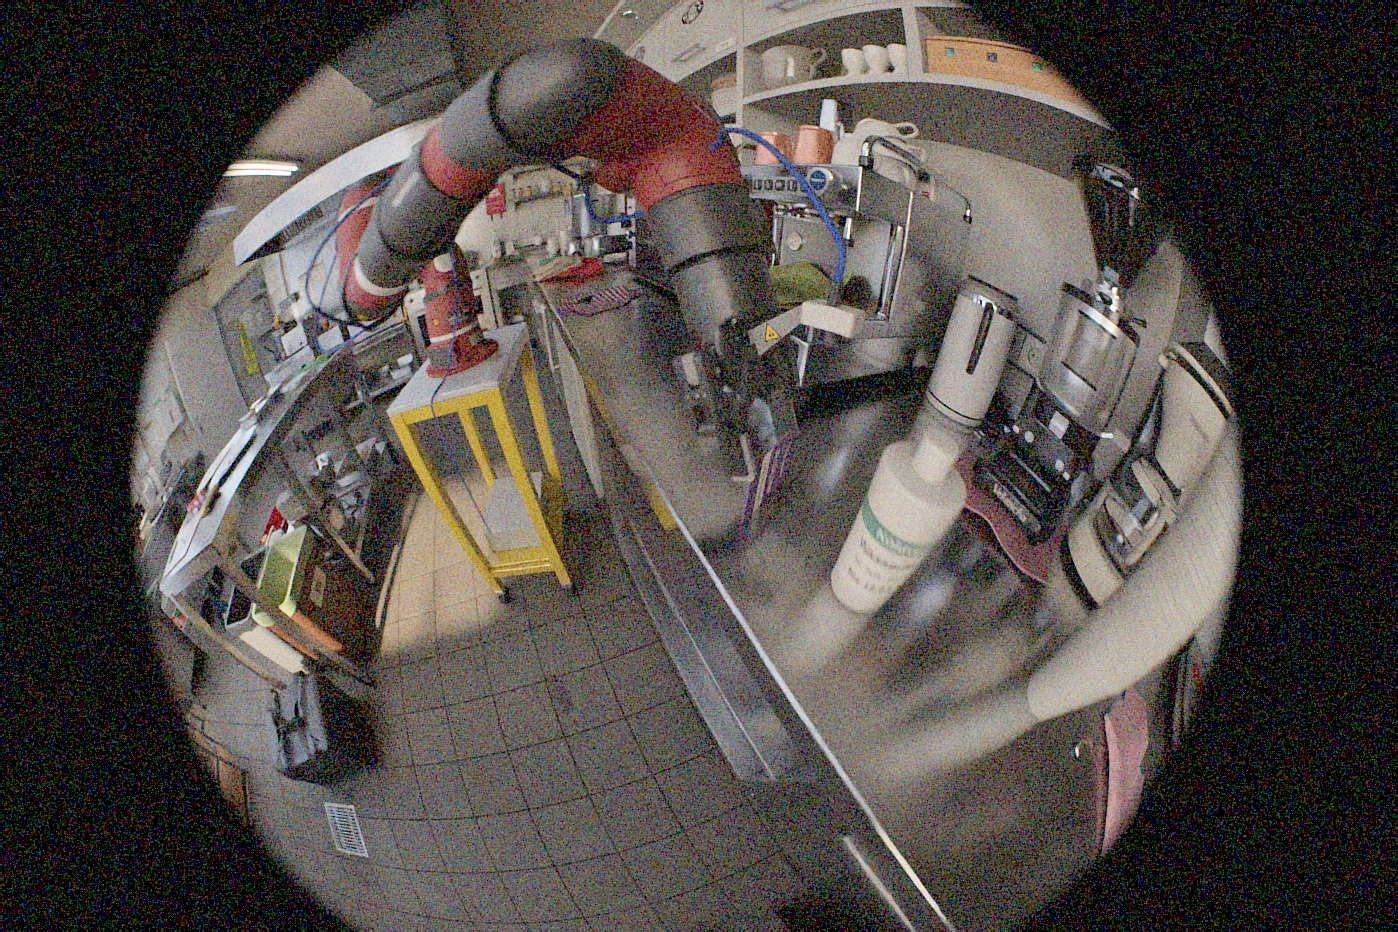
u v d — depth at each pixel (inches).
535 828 24.54
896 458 7.48
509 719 34.61
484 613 45.26
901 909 3.57
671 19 13.30
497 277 85.54
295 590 23.52
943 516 6.50
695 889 20.28
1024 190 9.43
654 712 37.22
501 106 3.32
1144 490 5.41
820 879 13.36
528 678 39.10
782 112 17.58
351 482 53.14
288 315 58.40
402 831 18.10
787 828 16.79
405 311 77.11
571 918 15.50
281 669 27.23
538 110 3.64
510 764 30.23
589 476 66.55
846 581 9.62
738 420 9.81
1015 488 11.30
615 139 5.36
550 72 2.87
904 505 6.89
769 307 9.04
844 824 8.92
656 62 20.61
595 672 40.65
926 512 6.57
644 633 44.99
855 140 9.83
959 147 11.73
